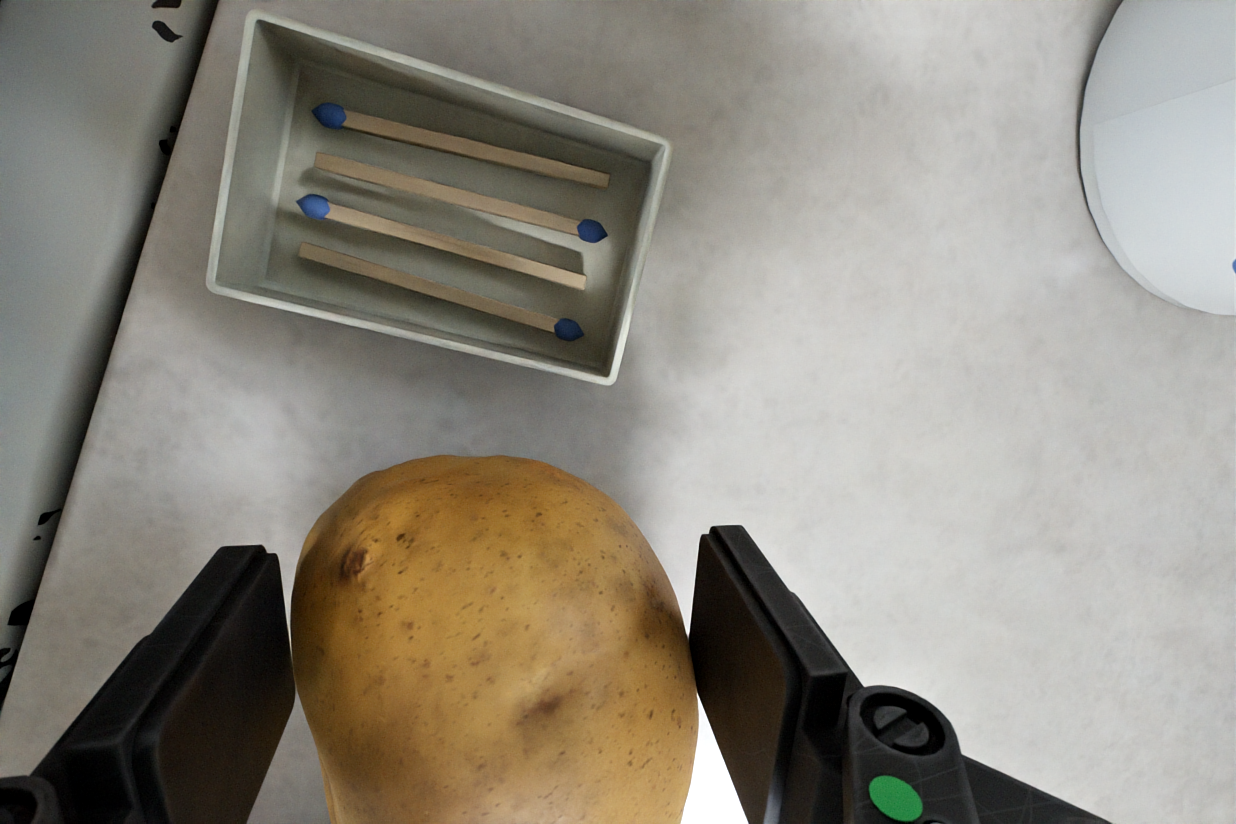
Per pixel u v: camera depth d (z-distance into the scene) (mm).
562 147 137
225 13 125
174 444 137
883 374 159
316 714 90
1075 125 155
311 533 105
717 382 153
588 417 150
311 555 99
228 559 90
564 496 107
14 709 142
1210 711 193
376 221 129
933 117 149
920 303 157
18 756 144
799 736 79
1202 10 126
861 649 171
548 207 139
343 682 87
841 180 149
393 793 84
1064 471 171
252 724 87
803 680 78
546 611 91
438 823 83
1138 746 191
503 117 133
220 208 113
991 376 163
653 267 146
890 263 154
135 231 143
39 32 131
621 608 98
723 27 139
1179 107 129
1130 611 182
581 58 136
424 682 86
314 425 141
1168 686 189
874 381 158
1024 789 72
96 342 144
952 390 162
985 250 157
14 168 135
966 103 150
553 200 139
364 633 87
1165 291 158
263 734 91
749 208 147
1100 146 148
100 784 61
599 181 134
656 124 140
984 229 156
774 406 156
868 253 153
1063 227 159
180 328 134
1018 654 179
